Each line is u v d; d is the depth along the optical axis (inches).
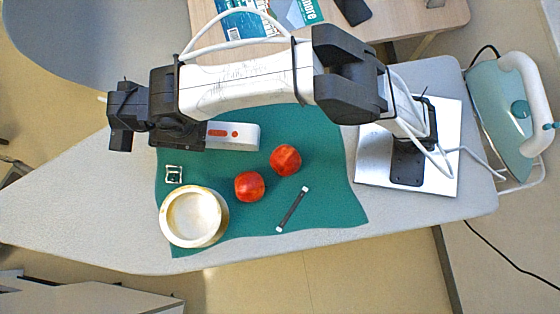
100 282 59.84
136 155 31.67
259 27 39.64
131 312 45.05
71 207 30.88
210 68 17.92
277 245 30.15
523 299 41.97
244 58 39.15
